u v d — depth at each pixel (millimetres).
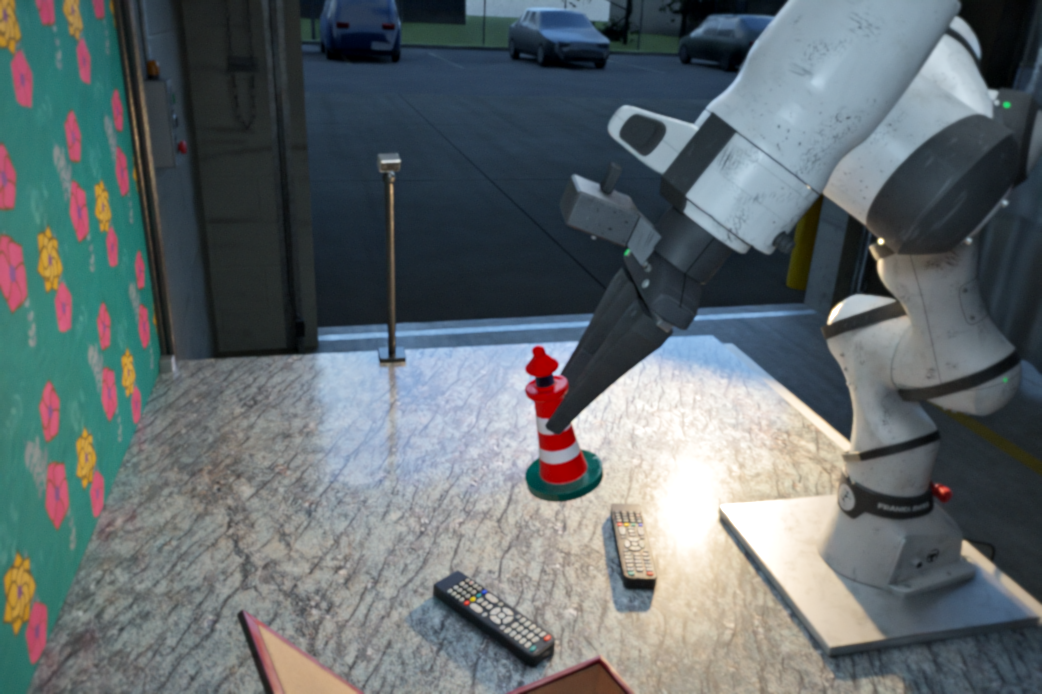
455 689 981
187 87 3265
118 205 1471
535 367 558
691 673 1021
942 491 1159
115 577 1139
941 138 505
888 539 1144
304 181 3643
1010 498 2957
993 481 3062
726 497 1395
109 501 1305
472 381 1775
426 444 1516
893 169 518
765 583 1189
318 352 3886
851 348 1126
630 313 523
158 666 994
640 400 1726
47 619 1026
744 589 1175
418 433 1553
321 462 1442
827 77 451
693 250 509
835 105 456
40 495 1022
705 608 1134
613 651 1050
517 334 4208
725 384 1818
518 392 1735
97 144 1353
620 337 519
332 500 1335
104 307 1349
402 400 1677
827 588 1159
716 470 1476
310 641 1043
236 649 1025
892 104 472
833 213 4548
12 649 914
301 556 1199
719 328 4415
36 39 1085
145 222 1653
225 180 3559
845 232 4458
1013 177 513
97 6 1394
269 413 1600
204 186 3547
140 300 1605
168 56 2820
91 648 1016
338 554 1207
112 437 1360
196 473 1392
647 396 1745
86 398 1229
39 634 997
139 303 1596
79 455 1183
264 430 1538
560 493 578
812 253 5010
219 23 3323
